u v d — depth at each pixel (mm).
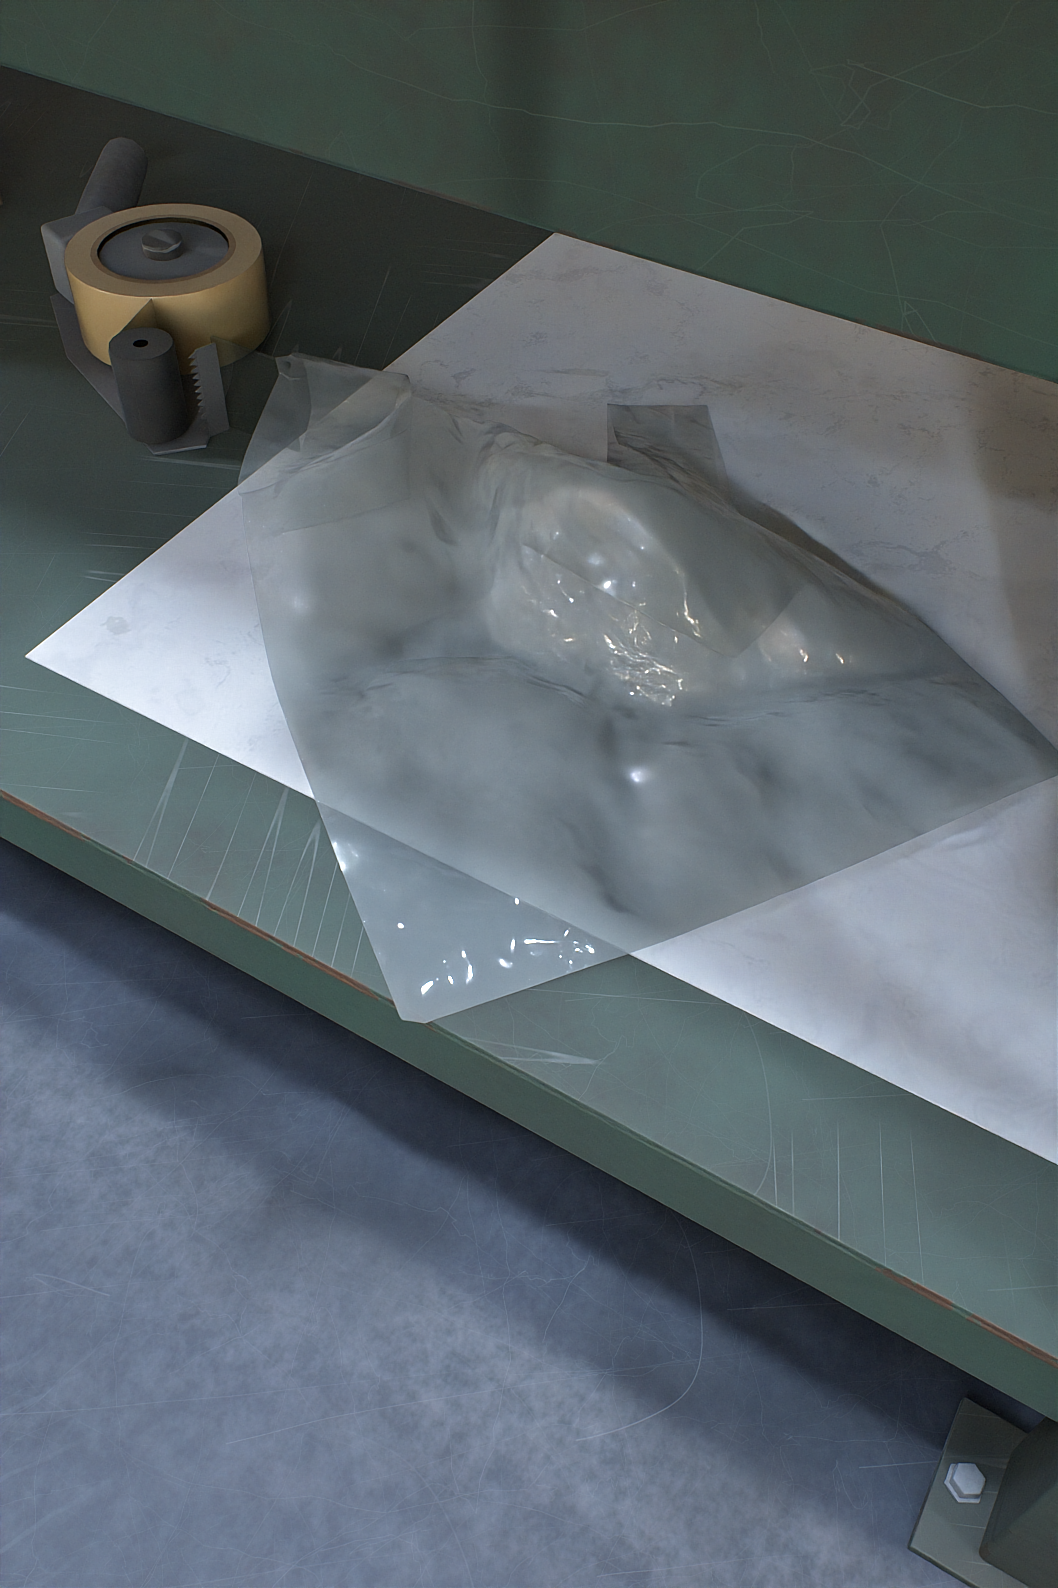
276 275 863
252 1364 612
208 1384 606
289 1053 718
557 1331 625
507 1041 496
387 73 251
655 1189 494
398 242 895
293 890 540
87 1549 562
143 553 677
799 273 235
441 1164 678
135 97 287
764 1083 487
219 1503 574
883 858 556
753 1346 622
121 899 581
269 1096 701
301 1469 584
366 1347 618
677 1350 620
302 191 941
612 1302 634
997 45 196
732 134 225
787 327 832
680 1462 589
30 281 852
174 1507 573
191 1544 564
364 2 244
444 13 238
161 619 643
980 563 684
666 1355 619
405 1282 638
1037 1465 526
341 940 524
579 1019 503
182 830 559
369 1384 607
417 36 243
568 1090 483
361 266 873
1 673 618
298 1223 656
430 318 832
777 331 829
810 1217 454
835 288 233
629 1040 497
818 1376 614
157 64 278
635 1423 599
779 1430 598
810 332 829
